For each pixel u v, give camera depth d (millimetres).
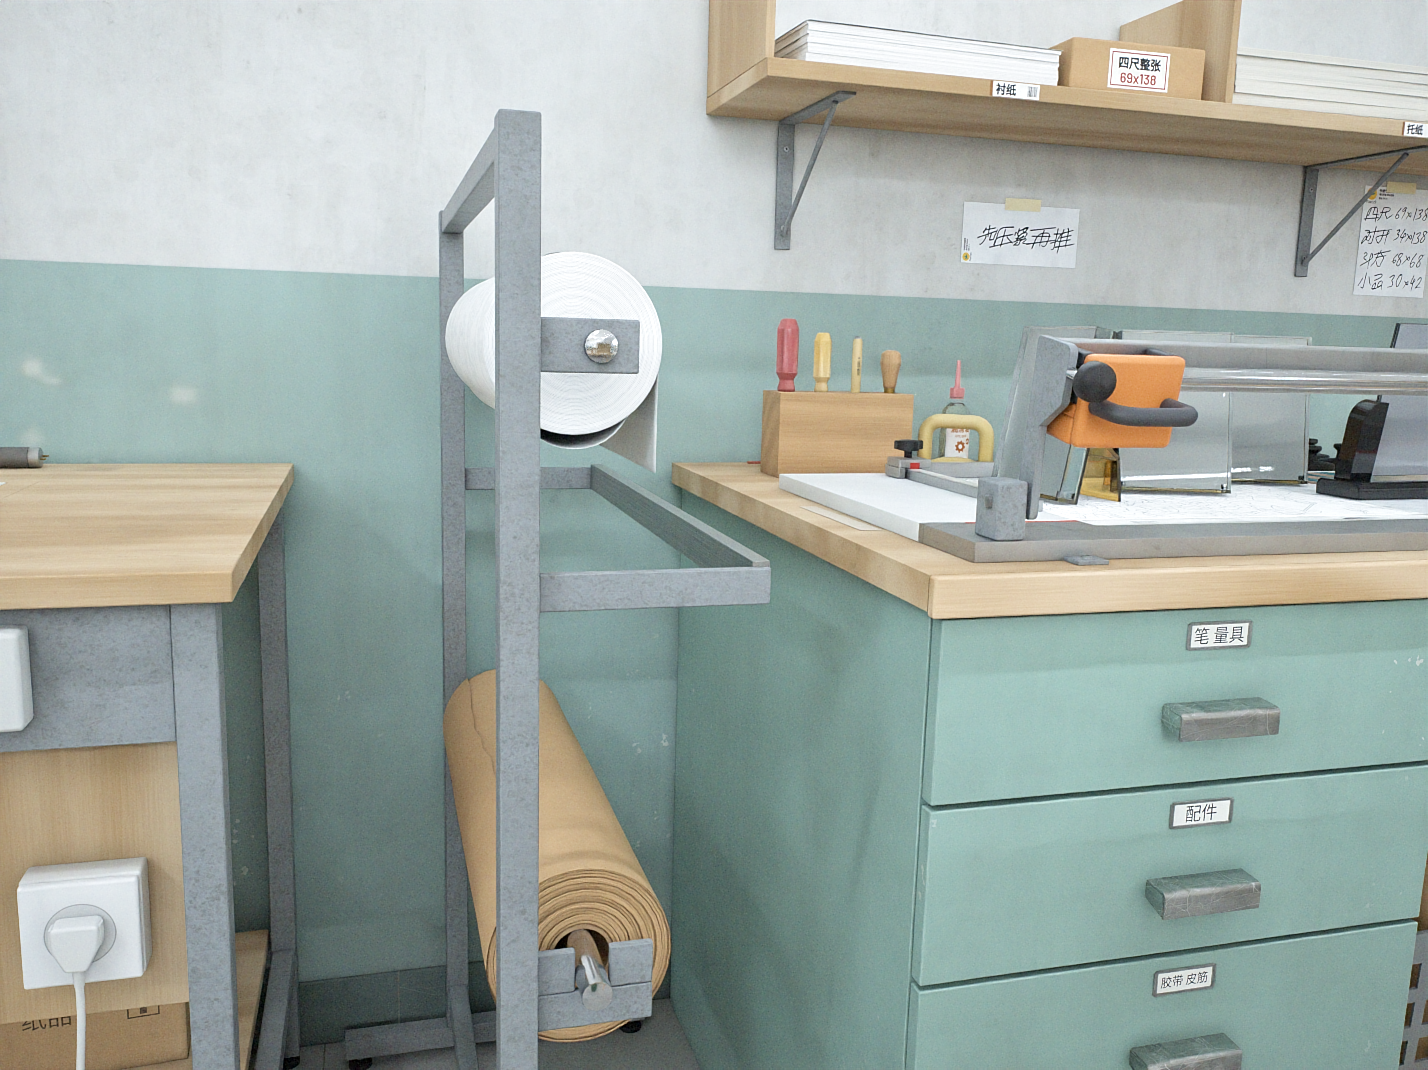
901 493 1274
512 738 881
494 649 1683
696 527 1087
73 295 1460
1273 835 1064
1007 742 968
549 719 1387
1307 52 1897
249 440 1545
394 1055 1682
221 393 1526
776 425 1543
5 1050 1267
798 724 1253
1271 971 1091
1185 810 1031
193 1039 925
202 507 1153
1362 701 1068
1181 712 988
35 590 823
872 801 1069
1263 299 1951
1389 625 1062
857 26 1432
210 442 1532
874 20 1688
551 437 1090
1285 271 1954
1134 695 996
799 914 1261
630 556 1717
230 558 903
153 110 1453
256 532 1043
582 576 886
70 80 1423
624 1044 1724
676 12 1609
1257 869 1066
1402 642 1069
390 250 1557
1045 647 963
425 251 1569
